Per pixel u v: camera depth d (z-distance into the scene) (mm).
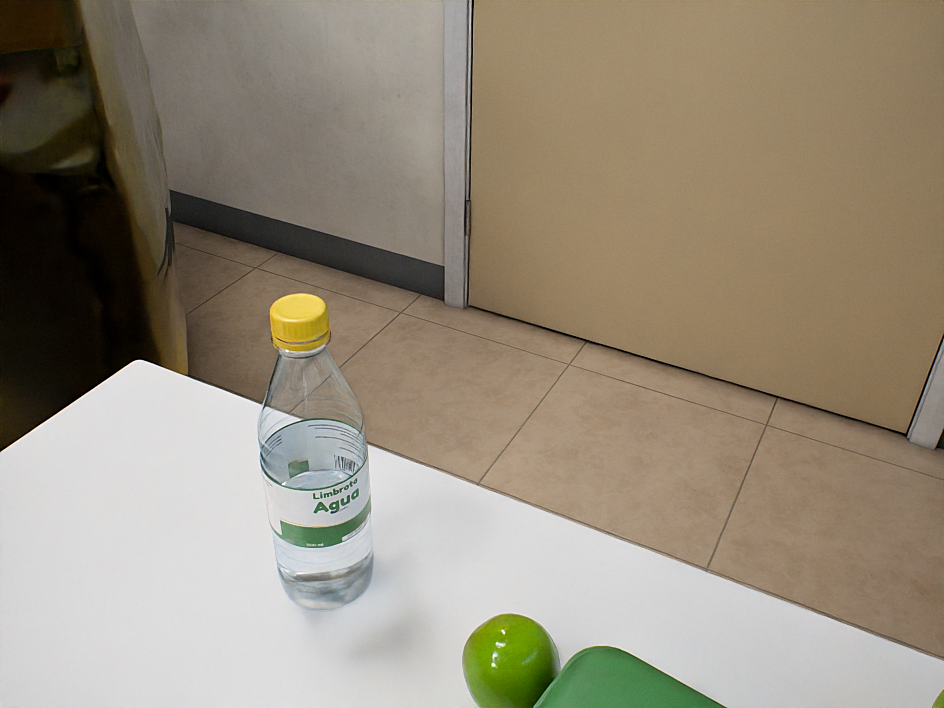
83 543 638
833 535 1661
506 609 599
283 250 2474
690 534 1655
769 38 1627
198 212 2556
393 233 2263
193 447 723
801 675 562
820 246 1776
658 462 1815
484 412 1933
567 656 570
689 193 1847
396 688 548
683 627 590
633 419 1925
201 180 2487
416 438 1858
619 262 2005
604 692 464
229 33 2185
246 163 2376
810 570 1591
